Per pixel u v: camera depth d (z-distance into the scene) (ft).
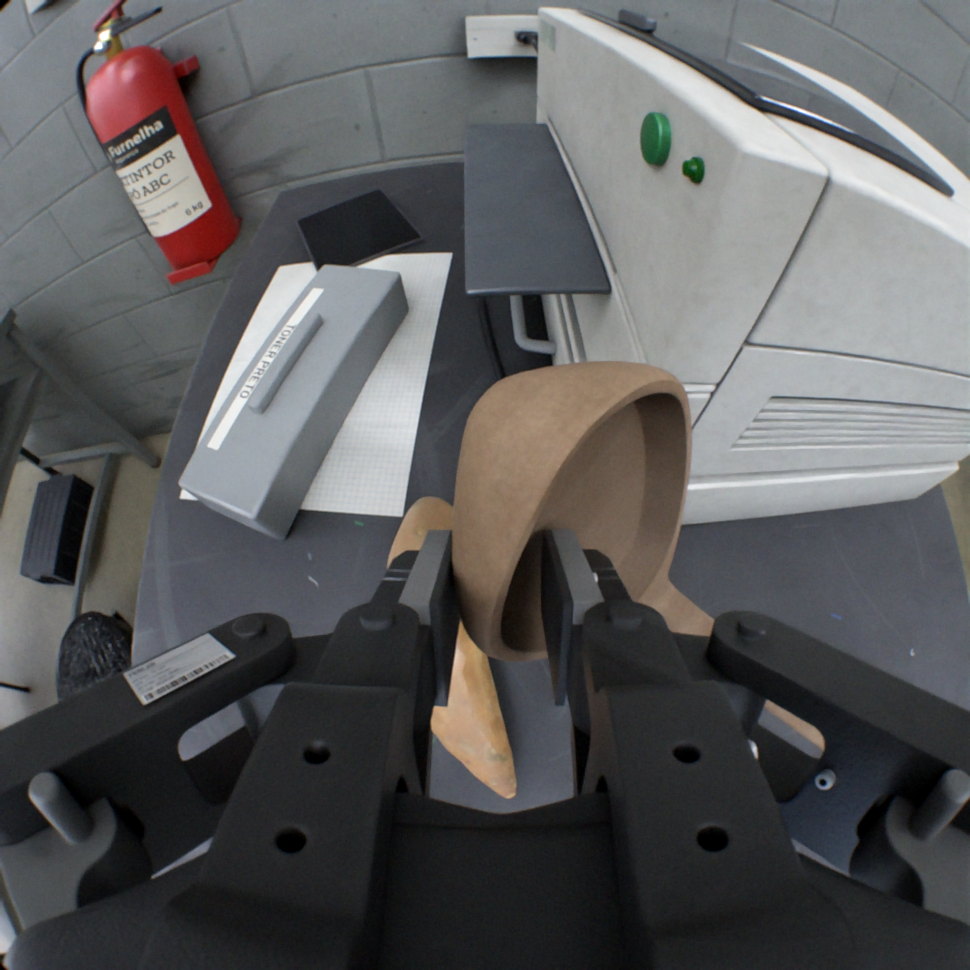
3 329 1.842
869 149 0.384
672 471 0.385
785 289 0.358
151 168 1.361
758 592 0.916
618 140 0.476
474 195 0.766
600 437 0.330
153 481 4.274
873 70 1.026
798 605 0.894
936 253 0.257
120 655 2.551
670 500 0.403
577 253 0.674
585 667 0.181
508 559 0.221
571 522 0.366
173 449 1.136
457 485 0.244
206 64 1.227
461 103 1.807
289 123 1.755
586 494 0.362
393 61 1.518
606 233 0.621
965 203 0.296
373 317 1.101
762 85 0.570
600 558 0.305
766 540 0.967
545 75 0.838
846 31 0.869
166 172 1.439
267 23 1.124
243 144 1.799
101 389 3.571
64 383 2.748
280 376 0.982
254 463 0.912
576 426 0.197
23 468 4.523
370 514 1.031
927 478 0.823
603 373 0.230
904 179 0.260
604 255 0.662
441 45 1.458
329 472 1.080
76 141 1.248
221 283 2.768
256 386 1.004
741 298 0.377
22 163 1.108
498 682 0.869
